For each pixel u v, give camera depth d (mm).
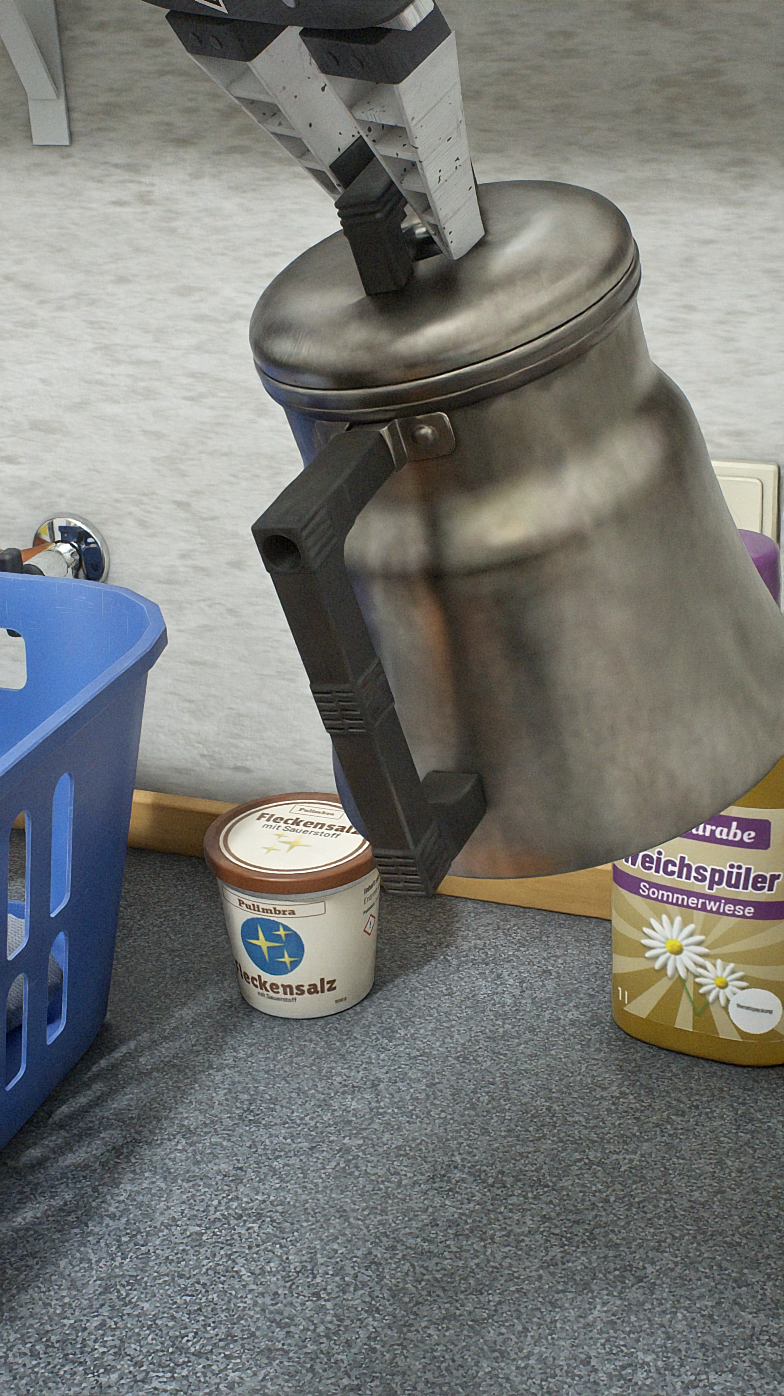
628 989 1007
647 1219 891
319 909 1016
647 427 585
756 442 1046
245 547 1187
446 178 538
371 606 594
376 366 548
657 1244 875
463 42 1017
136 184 1117
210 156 1094
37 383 1194
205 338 1140
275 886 1003
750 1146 935
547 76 1008
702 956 973
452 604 579
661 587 588
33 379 1194
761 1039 981
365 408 557
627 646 587
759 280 1011
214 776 1265
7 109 1127
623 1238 880
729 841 941
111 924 1024
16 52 1087
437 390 548
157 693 1255
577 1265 865
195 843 1214
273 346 573
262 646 1211
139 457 1189
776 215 995
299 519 518
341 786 661
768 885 945
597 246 560
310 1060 1016
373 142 537
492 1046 1020
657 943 983
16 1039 1039
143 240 1129
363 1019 1048
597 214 574
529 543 569
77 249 1147
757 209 997
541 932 1120
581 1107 969
